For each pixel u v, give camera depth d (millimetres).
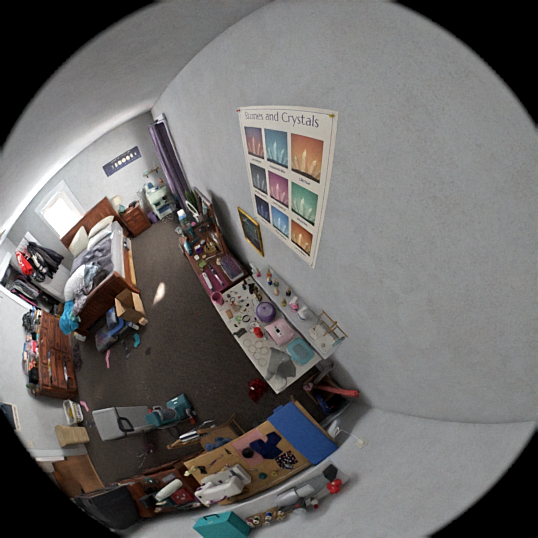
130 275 2464
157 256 2931
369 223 385
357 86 173
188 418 1510
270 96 329
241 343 1347
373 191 322
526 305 89
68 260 2433
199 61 340
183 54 261
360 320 656
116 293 2162
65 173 1386
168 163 1772
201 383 1797
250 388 1724
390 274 411
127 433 921
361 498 281
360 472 465
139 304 2210
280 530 228
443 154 149
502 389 129
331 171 380
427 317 352
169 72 418
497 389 146
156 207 3335
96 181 2088
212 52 269
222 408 1638
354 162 312
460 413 282
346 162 329
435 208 221
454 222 198
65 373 1344
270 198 702
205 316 2275
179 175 2049
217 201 1429
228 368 1906
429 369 403
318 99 253
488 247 151
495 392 151
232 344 2066
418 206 251
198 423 1514
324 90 224
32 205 1011
